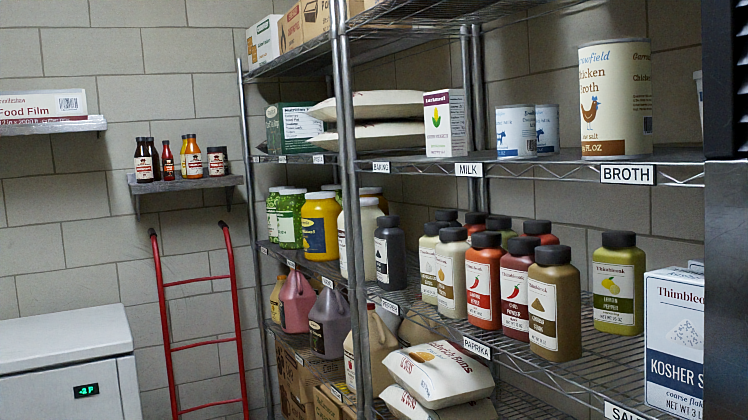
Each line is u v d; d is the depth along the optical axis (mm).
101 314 2518
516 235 1545
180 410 2927
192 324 2920
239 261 2989
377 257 1756
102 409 2131
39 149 2594
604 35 1467
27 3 2528
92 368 2108
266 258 3043
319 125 2487
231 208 2952
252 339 3046
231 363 3012
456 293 1406
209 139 2884
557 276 1088
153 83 2762
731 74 477
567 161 997
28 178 2585
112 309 2591
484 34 1897
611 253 1224
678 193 1328
